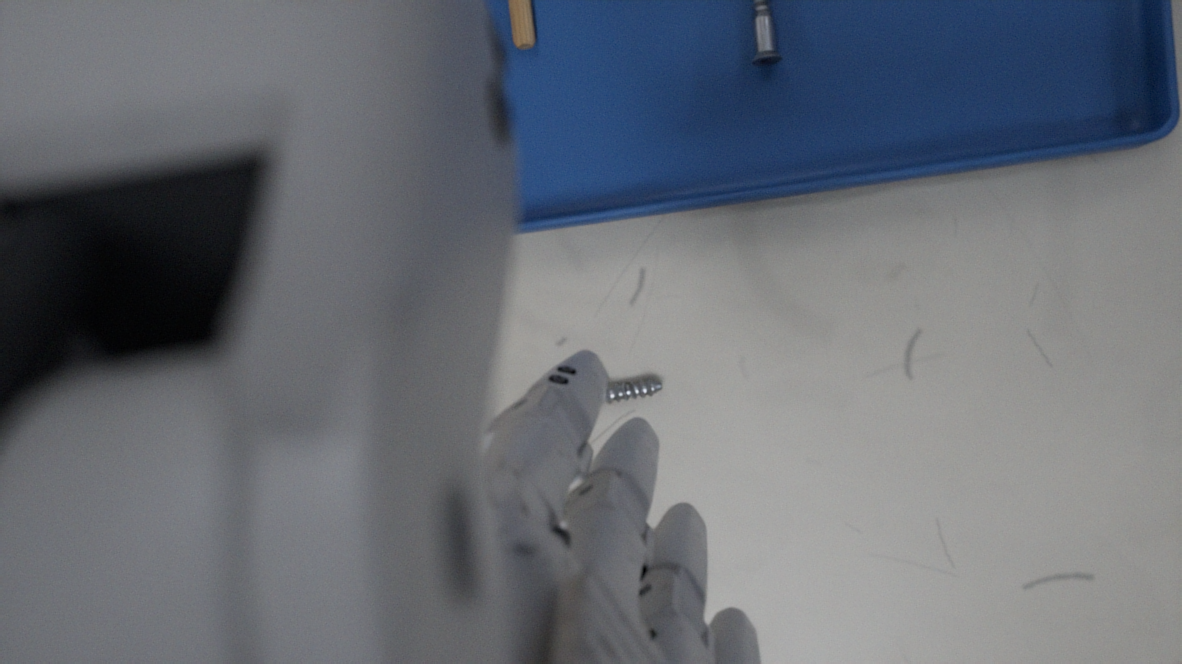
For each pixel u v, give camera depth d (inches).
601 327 11.86
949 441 10.98
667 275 11.61
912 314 10.96
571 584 2.41
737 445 11.57
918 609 11.22
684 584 5.90
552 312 12.00
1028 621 10.93
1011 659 11.01
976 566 11.02
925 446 11.05
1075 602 10.80
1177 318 10.31
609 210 11.01
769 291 11.33
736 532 11.66
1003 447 10.84
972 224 10.73
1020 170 10.56
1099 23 10.11
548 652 2.28
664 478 11.83
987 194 10.66
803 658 11.59
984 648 11.08
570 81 11.54
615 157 11.48
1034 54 10.29
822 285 11.18
